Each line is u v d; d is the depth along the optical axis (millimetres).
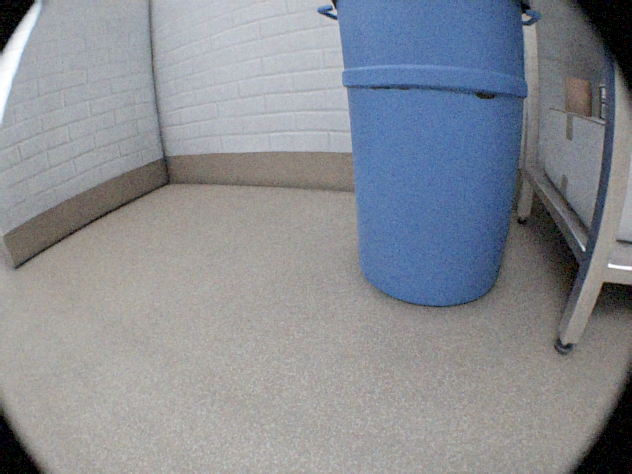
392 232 552
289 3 976
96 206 1210
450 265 520
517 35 358
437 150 443
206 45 1191
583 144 404
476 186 452
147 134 1427
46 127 895
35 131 848
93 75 1049
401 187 503
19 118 760
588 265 323
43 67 797
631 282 279
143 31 1229
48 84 847
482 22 335
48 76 835
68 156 1029
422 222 505
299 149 1222
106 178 1242
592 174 370
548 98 732
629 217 320
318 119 1137
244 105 1242
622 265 287
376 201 559
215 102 1295
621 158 241
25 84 741
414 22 368
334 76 1041
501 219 497
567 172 505
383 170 518
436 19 351
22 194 840
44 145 905
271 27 1048
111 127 1216
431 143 442
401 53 403
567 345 384
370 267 642
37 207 918
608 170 265
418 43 381
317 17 964
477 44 353
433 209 487
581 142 414
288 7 985
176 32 1221
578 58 608
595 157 353
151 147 1468
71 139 1027
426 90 410
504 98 393
